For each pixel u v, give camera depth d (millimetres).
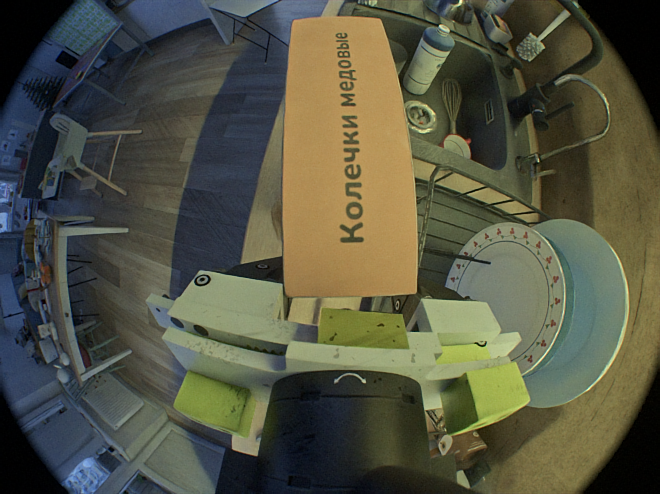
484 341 80
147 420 1127
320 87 85
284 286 91
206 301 78
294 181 89
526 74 266
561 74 111
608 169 105
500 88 294
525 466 113
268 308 81
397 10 300
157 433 1156
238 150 1229
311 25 82
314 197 88
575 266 145
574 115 157
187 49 1185
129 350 1337
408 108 493
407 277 88
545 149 278
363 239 88
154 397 1396
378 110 85
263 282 93
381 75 83
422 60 346
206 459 1155
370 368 54
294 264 90
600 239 99
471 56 328
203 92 1212
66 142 540
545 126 214
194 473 926
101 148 1277
